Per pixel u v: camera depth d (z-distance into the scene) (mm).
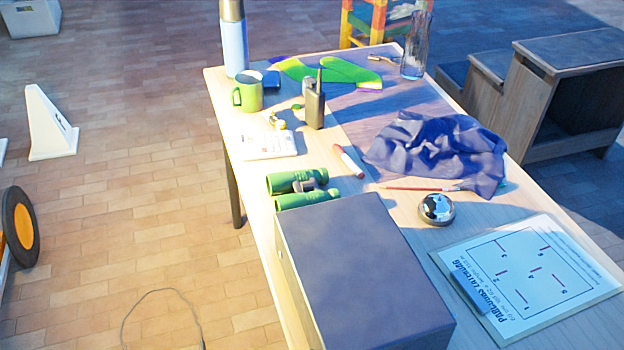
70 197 2102
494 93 2263
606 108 2306
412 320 740
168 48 3180
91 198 2101
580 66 1901
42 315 1661
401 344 718
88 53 3102
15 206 1714
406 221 1045
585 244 1007
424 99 1420
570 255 978
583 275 940
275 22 3529
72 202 2080
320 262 820
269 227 1022
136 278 1788
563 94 2545
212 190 2158
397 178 1150
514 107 2148
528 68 2028
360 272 806
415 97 1427
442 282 925
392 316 744
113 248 1893
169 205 2081
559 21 3675
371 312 749
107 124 2519
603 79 2290
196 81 2869
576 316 875
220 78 1485
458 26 3556
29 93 2146
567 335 845
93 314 1670
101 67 2969
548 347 827
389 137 1268
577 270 949
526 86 2049
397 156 1199
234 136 1262
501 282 923
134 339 1603
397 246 851
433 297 772
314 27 3480
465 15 3713
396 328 729
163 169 2259
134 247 1900
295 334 835
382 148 1217
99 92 2752
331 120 1328
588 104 2402
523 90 2071
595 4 3958
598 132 2234
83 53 3101
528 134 2095
